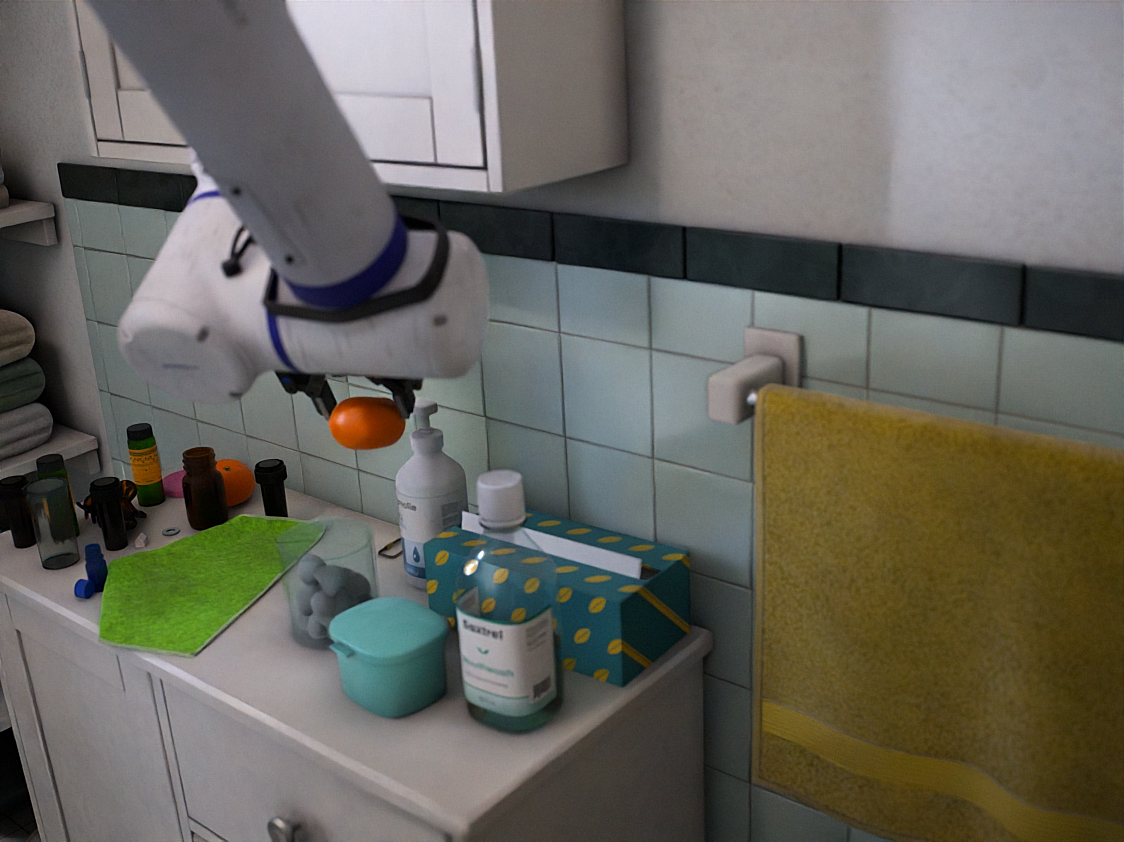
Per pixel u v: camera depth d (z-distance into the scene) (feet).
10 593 4.441
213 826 4.057
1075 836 3.036
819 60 3.189
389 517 4.882
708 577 3.940
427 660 3.496
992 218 3.027
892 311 3.253
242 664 3.816
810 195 3.324
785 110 3.294
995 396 3.142
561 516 4.269
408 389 3.753
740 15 3.293
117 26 1.941
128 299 5.636
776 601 3.435
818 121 3.244
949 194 3.078
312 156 2.257
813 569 3.320
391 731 3.443
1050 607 2.885
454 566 3.863
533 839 3.392
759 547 3.410
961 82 2.973
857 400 3.154
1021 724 3.022
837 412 3.130
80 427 6.345
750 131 3.380
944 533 3.038
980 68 2.934
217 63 2.011
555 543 3.799
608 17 3.459
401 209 2.690
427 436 4.088
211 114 2.096
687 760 3.994
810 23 3.174
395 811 3.321
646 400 3.875
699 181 3.533
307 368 2.820
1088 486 2.761
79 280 5.869
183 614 4.117
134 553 4.433
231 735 3.781
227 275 2.743
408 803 3.188
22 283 6.287
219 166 2.225
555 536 3.795
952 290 3.118
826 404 3.154
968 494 2.965
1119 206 2.827
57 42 5.422
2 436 5.916
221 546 4.587
